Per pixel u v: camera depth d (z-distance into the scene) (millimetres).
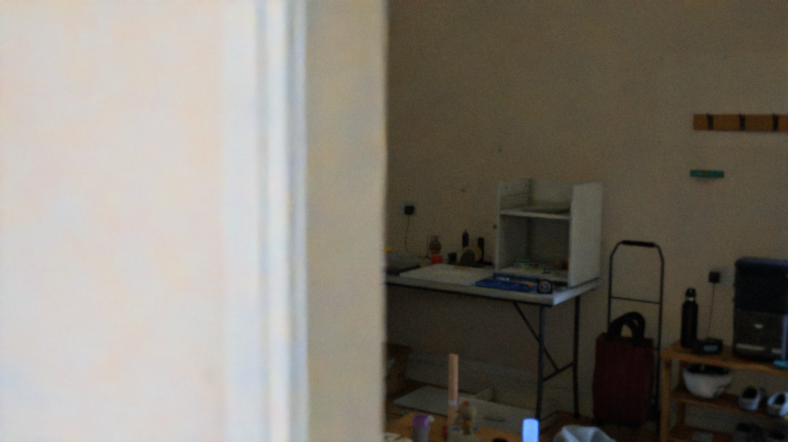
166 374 861
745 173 4011
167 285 848
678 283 4231
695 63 4090
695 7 4067
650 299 4316
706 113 4083
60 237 937
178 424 858
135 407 893
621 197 4350
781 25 3868
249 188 753
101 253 901
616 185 4359
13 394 1015
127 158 864
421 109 4955
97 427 932
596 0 4328
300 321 757
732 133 4027
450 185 4895
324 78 757
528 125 4595
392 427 3076
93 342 922
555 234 4496
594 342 4501
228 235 772
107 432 923
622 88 4296
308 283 759
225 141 763
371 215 829
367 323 836
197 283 825
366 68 806
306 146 743
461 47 4775
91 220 905
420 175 5000
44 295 963
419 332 5105
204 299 821
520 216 4485
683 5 4096
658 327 4158
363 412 842
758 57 3934
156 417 876
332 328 792
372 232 832
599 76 4355
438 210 4954
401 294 5151
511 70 4620
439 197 4943
